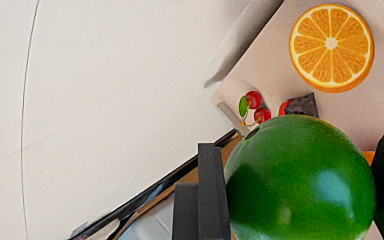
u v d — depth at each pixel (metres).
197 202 0.082
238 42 0.442
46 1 0.142
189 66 0.381
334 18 0.286
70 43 0.187
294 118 0.097
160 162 0.727
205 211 0.068
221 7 0.309
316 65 0.296
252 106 0.421
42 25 0.154
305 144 0.085
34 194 0.322
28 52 0.163
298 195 0.080
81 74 0.225
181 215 0.077
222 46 0.408
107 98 0.289
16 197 0.289
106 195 0.594
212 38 0.361
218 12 0.314
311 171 0.081
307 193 0.079
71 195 0.430
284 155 0.085
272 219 0.083
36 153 0.259
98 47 0.215
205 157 0.087
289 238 0.082
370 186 0.083
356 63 0.275
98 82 0.254
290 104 0.360
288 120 0.096
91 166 0.401
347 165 0.082
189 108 0.536
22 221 0.352
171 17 0.257
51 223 0.461
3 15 0.124
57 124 0.252
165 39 0.282
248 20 0.397
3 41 0.137
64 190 0.391
